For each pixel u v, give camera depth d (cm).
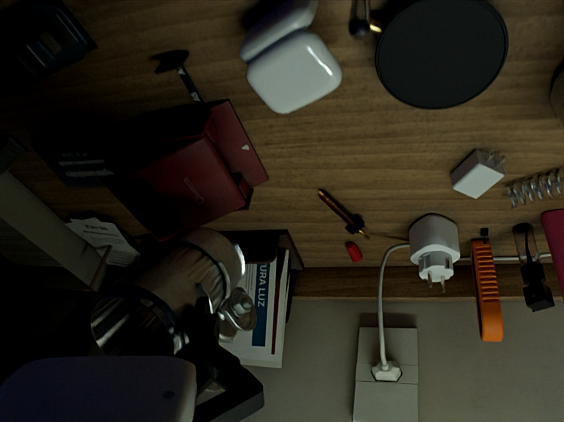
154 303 23.2
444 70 25.4
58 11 27.9
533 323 43.4
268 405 46.4
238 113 35.2
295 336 51.5
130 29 29.5
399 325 48.3
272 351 47.0
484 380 41.2
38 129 41.1
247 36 25.5
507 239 43.7
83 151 40.4
